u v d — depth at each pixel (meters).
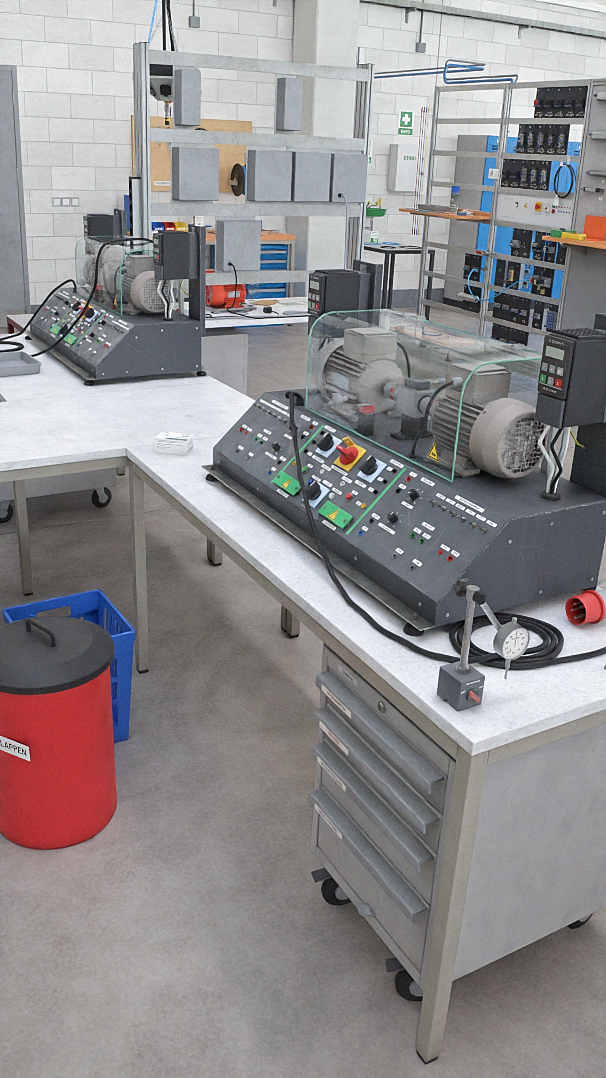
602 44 10.250
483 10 9.367
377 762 1.697
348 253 5.186
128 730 2.588
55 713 2.033
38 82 7.594
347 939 1.963
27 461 2.535
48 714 2.028
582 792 1.697
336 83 8.375
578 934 1.995
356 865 1.859
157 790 2.400
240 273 4.807
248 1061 1.680
